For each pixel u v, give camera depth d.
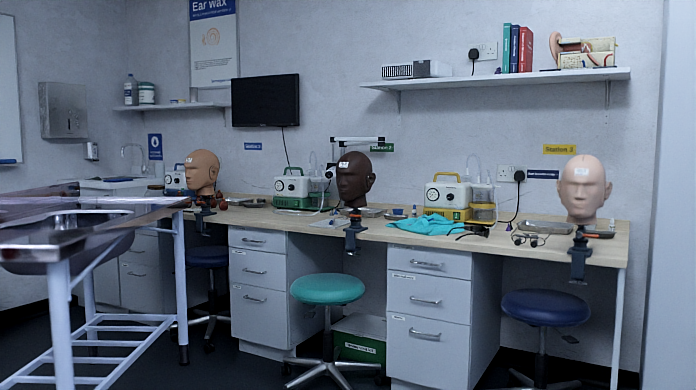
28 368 1.996
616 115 2.242
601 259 1.756
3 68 3.051
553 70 2.134
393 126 2.788
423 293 2.151
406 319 2.204
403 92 2.738
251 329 2.665
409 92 2.721
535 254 1.866
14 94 3.116
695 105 1.704
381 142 2.665
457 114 2.603
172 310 3.084
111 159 3.750
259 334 2.640
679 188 1.752
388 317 2.248
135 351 2.152
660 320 1.822
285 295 2.527
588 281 2.370
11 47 3.083
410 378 2.223
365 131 2.877
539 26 2.364
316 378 2.479
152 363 2.638
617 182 2.267
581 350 2.415
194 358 2.701
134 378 2.471
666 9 1.850
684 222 1.755
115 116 3.758
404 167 2.780
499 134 2.507
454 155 2.633
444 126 2.644
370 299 2.973
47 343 2.884
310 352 2.780
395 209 2.720
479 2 2.489
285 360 2.477
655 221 1.817
